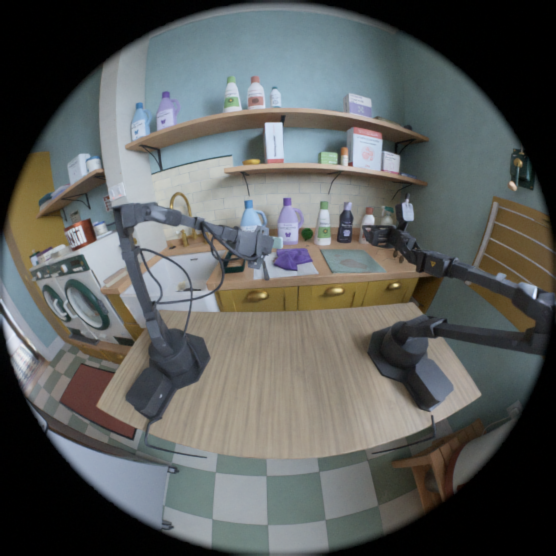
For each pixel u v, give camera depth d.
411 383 0.305
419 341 0.342
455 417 0.461
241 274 0.699
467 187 0.464
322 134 0.822
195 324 0.561
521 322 0.235
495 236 0.364
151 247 0.964
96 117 0.497
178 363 0.360
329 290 0.685
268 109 0.573
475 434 0.256
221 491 0.448
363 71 0.531
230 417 0.296
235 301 0.721
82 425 0.493
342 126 0.722
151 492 0.272
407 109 0.630
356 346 0.453
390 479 0.414
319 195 1.039
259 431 0.271
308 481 0.511
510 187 0.192
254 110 0.573
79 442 0.153
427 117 0.518
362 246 0.949
